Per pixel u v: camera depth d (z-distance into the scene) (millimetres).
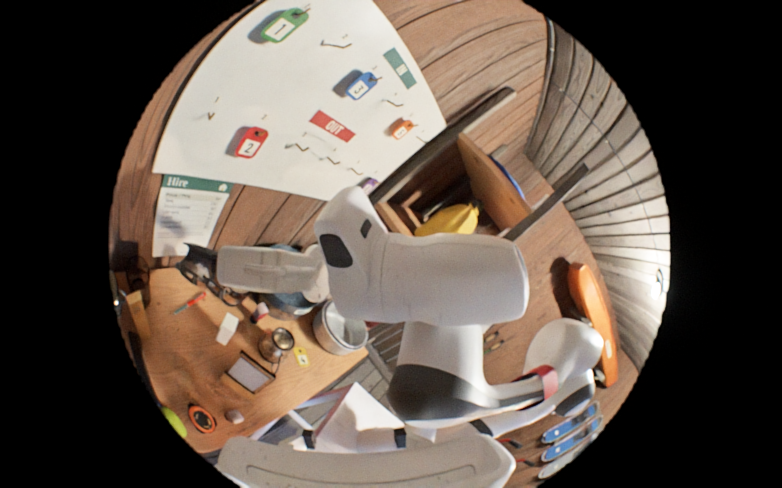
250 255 157
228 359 381
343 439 515
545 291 1550
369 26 212
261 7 77
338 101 343
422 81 395
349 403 652
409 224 927
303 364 550
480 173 838
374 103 395
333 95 323
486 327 232
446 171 1022
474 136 853
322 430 495
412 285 181
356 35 222
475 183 1169
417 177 902
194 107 162
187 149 208
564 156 986
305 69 241
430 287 175
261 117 272
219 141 250
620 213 669
